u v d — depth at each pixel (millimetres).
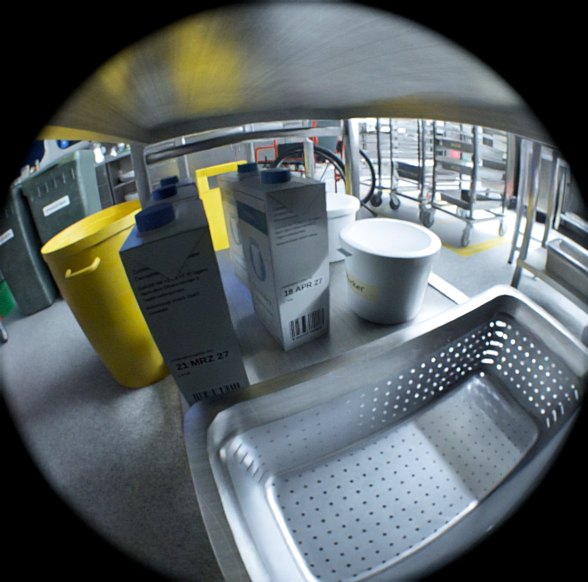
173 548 386
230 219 407
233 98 273
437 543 116
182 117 341
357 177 616
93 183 1343
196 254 171
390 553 127
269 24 73
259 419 169
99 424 683
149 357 792
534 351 195
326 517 164
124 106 157
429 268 317
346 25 74
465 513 137
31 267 1154
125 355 737
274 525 153
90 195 1280
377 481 186
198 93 202
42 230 1091
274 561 103
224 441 155
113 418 712
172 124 393
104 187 2429
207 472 117
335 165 1443
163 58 87
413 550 123
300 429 183
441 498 158
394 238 332
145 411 747
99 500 453
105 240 561
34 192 936
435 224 1921
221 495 107
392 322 350
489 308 223
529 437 173
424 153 1628
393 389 203
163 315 183
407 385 209
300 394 170
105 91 100
